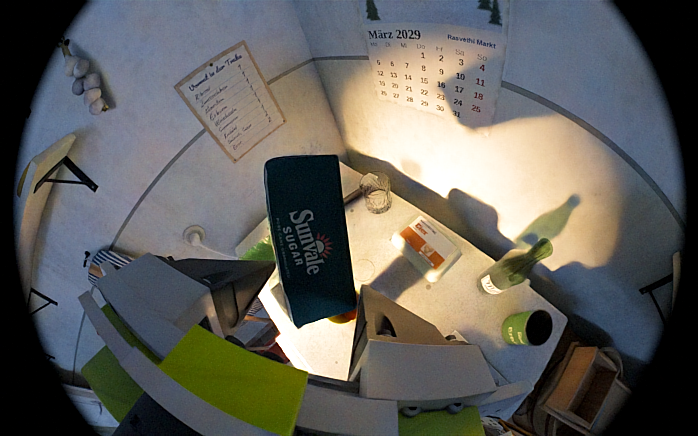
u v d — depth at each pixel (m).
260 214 0.705
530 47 0.131
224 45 0.311
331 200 0.097
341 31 0.348
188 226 0.501
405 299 0.415
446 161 0.454
